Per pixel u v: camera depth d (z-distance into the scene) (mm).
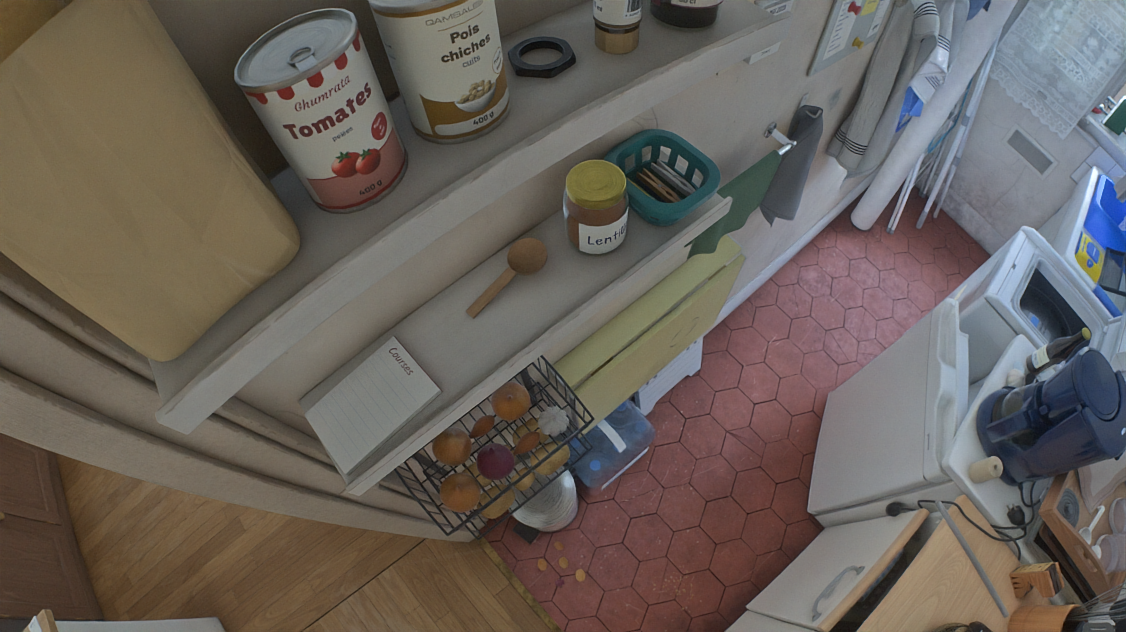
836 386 1853
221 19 215
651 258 595
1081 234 1205
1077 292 1066
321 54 212
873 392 1400
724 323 1973
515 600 1575
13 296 188
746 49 373
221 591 1551
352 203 293
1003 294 1075
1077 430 630
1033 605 728
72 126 132
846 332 1945
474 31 252
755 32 361
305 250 290
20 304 198
